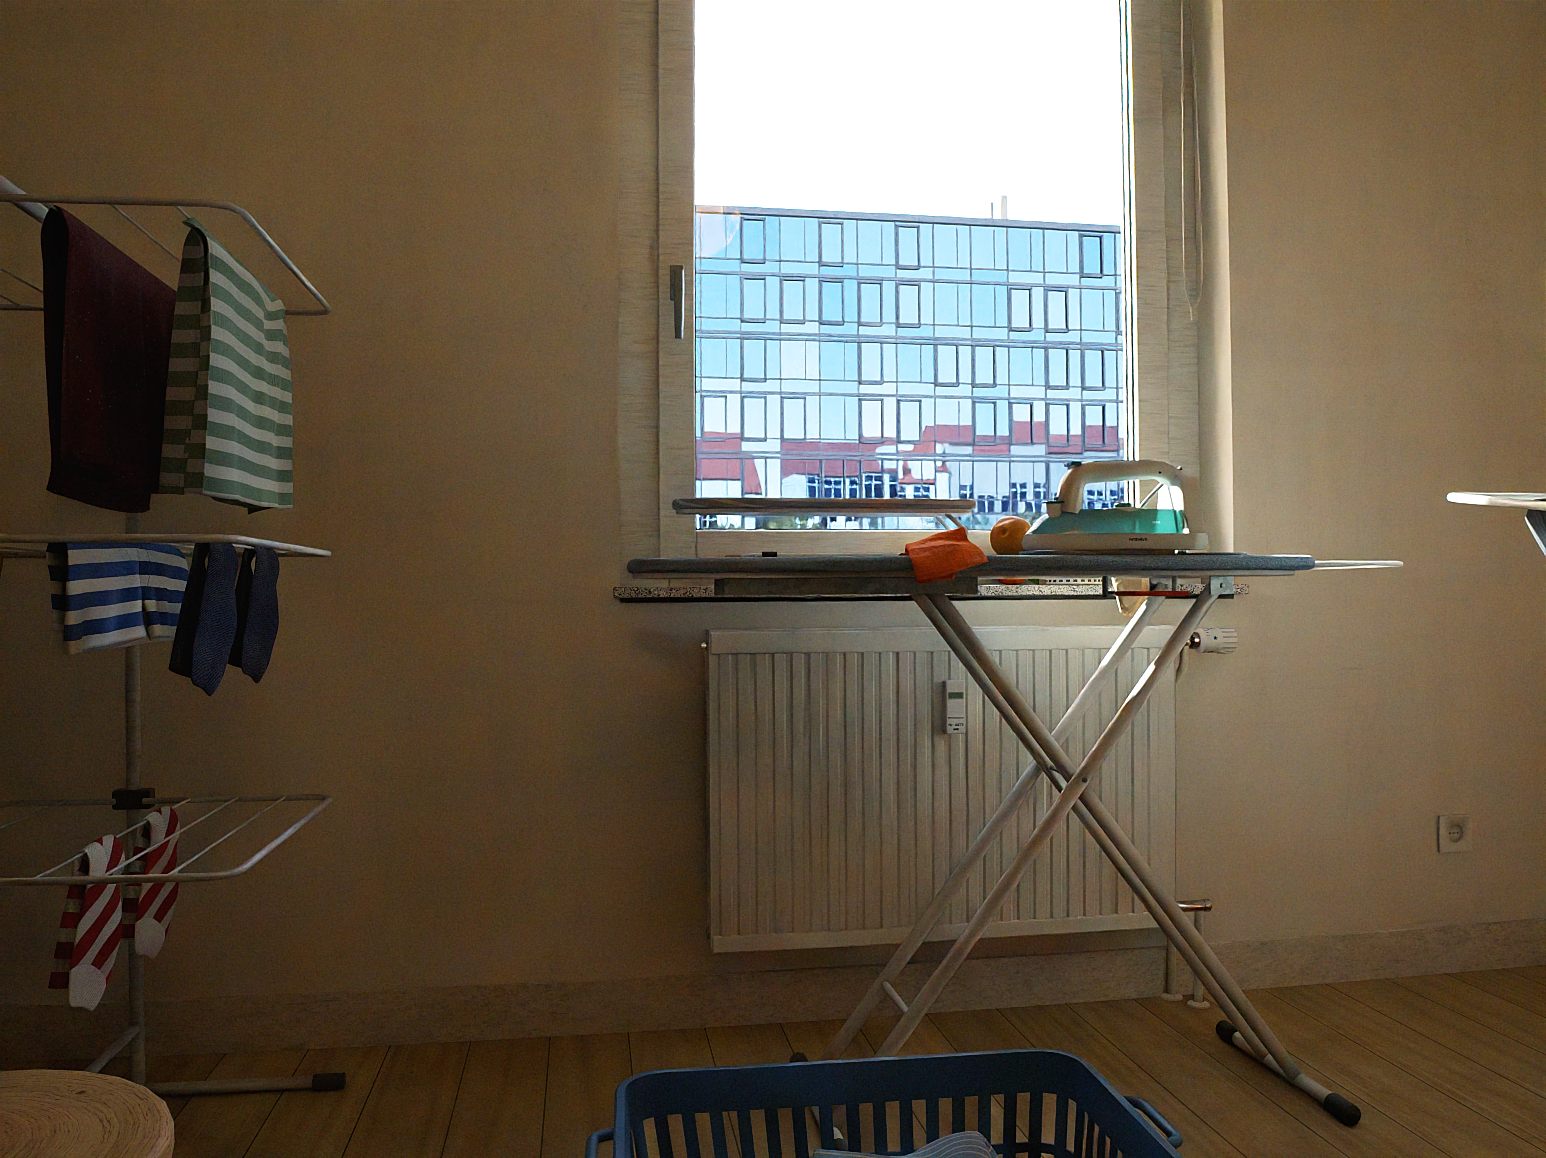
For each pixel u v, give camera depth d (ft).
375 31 7.097
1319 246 8.078
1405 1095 6.155
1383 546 8.127
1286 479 8.014
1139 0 8.278
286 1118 5.990
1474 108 8.293
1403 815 8.129
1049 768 6.354
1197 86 8.343
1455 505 8.223
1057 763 6.061
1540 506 4.694
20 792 6.729
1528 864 8.287
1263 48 8.031
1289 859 7.986
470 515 7.156
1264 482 7.988
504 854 7.163
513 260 7.213
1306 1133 5.748
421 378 7.119
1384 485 8.134
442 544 7.127
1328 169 8.097
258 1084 6.269
